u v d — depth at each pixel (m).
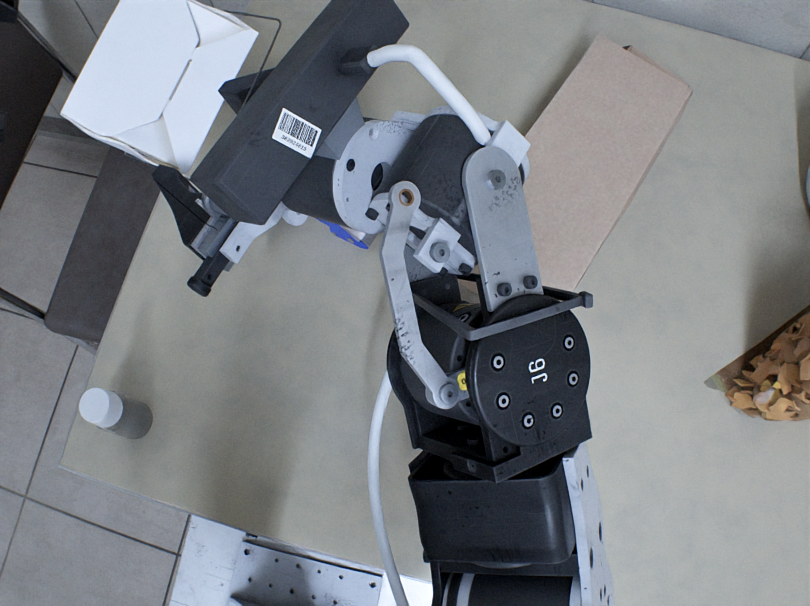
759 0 0.716
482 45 0.765
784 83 0.748
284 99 0.255
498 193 0.260
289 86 0.256
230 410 0.623
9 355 1.417
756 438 0.605
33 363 1.410
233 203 0.253
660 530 0.579
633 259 0.670
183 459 0.607
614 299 0.655
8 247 1.511
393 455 0.607
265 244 0.681
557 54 0.760
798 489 0.587
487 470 0.261
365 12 0.274
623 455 0.604
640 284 0.660
